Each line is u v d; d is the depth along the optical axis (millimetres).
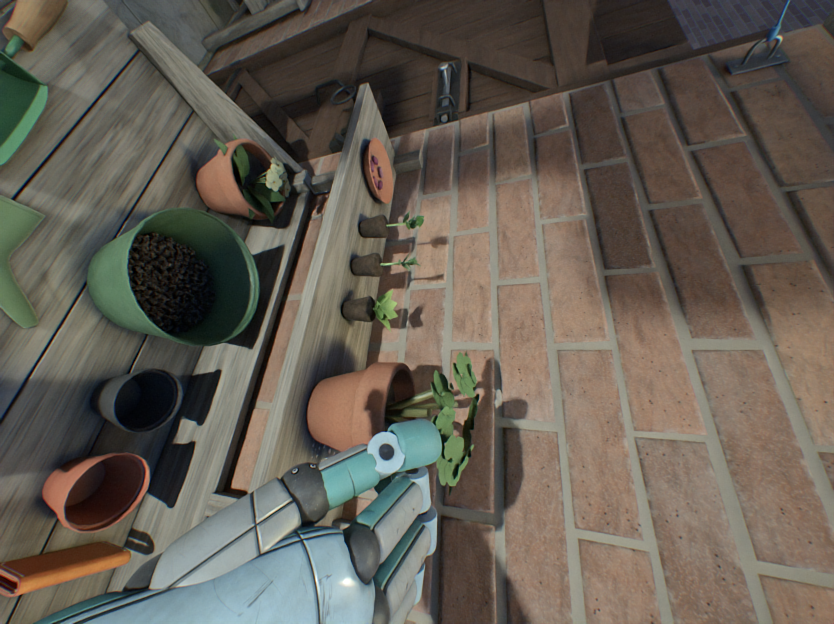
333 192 438
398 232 612
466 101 761
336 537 117
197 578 99
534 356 424
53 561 379
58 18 415
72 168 437
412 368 477
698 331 372
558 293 450
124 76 502
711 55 540
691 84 525
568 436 370
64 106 431
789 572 273
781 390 326
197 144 619
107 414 420
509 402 410
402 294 545
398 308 535
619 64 673
